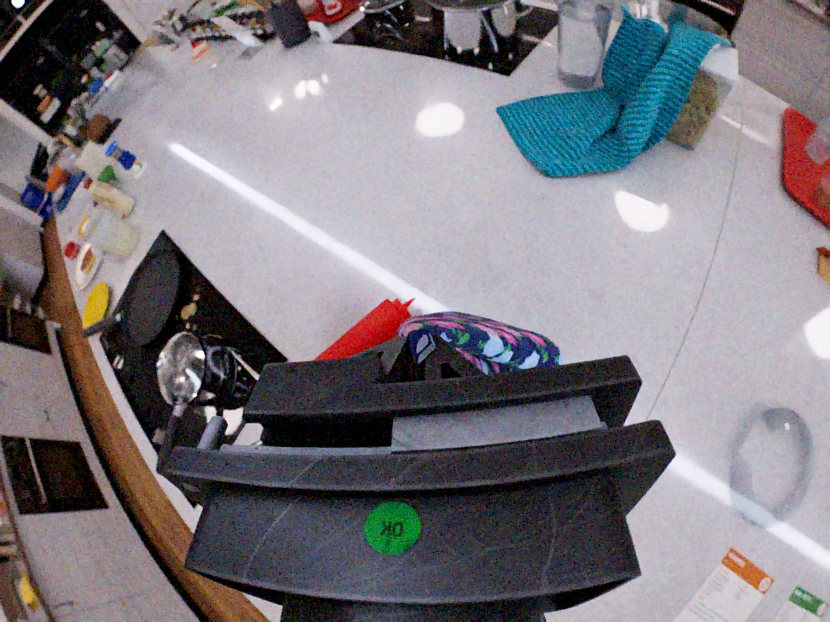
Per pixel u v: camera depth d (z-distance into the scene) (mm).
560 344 490
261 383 76
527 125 618
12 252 2302
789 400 360
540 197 569
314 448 69
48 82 2640
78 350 2177
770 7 805
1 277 2049
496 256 554
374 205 639
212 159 832
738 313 428
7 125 2404
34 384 1593
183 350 604
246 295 647
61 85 2710
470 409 65
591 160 551
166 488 561
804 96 1026
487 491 52
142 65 1509
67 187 1210
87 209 1024
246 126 840
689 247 480
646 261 493
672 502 377
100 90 1602
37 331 1996
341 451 68
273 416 69
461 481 51
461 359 110
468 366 106
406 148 668
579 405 61
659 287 476
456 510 51
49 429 1453
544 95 635
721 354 420
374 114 724
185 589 1363
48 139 2825
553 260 530
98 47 2847
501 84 675
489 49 691
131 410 642
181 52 1313
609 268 505
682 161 527
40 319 2139
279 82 880
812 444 322
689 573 330
